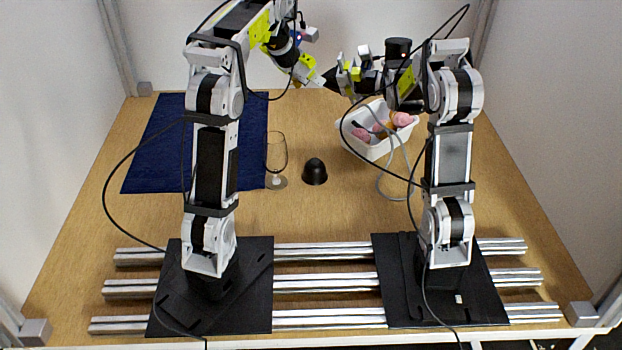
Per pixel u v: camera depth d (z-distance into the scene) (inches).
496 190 44.87
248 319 32.45
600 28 34.37
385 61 40.23
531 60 44.33
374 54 56.51
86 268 37.45
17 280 34.13
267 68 57.21
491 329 33.54
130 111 55.01
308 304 35.03
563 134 39.36
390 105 38.05
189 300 33.15
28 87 36.10
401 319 32.53
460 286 34.22
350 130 50.49
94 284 36.27
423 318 32.22
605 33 33.84
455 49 29.18
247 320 32.39
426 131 52.30
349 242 38.19
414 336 33.38
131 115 54.37
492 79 53.01
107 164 47.48
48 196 38.70
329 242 38.20
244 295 33.95
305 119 53.97
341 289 35.50
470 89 27.78
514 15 47.49
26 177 35.57
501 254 38.41
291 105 56.25
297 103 56.61
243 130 51.95
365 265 37.86
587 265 36.50
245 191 44.53
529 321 33.56
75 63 44.06
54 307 34.68
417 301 33.21
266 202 43.40
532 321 33.57
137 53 55.14
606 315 32.47
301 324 32.50
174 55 55.51
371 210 42.68
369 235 40.35
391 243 37.84
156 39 54.05
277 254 37.22
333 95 58.09
